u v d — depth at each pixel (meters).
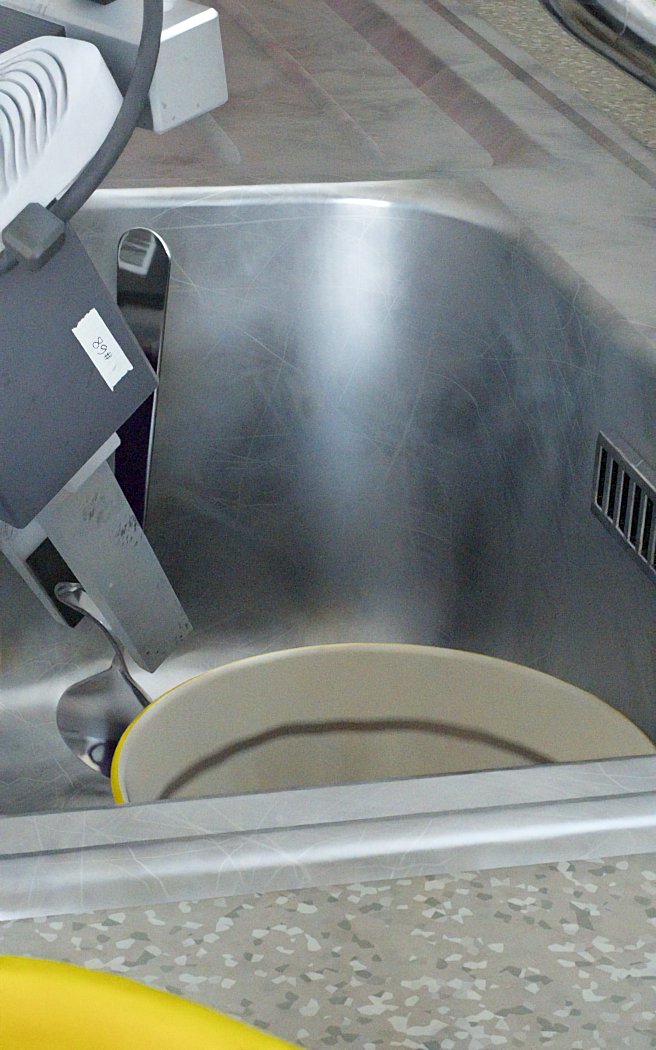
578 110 0.848
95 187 0.565
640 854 0.431
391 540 0.801
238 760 0.668
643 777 0.451
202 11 0.623
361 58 0.931
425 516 0.792
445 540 0.788
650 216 0.751
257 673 0.669
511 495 0.745
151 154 0.808
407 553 0.800
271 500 0.798
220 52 0.629
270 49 0.929
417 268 0.767
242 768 0.669
